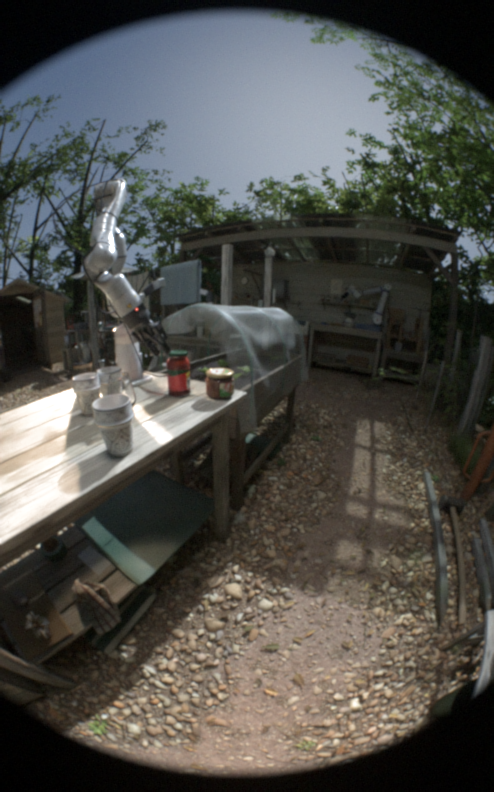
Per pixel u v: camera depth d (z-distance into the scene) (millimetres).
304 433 2064
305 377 3786
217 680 370
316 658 435
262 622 609
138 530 785
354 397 2988
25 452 387
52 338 4397
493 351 1327
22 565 468
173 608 657
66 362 3992
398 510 1111
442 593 501
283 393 1394
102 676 283
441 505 1005
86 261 471
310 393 3049
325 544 968
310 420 2324
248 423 1012
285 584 790
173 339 2412
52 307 4202
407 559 793
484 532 700
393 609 566
